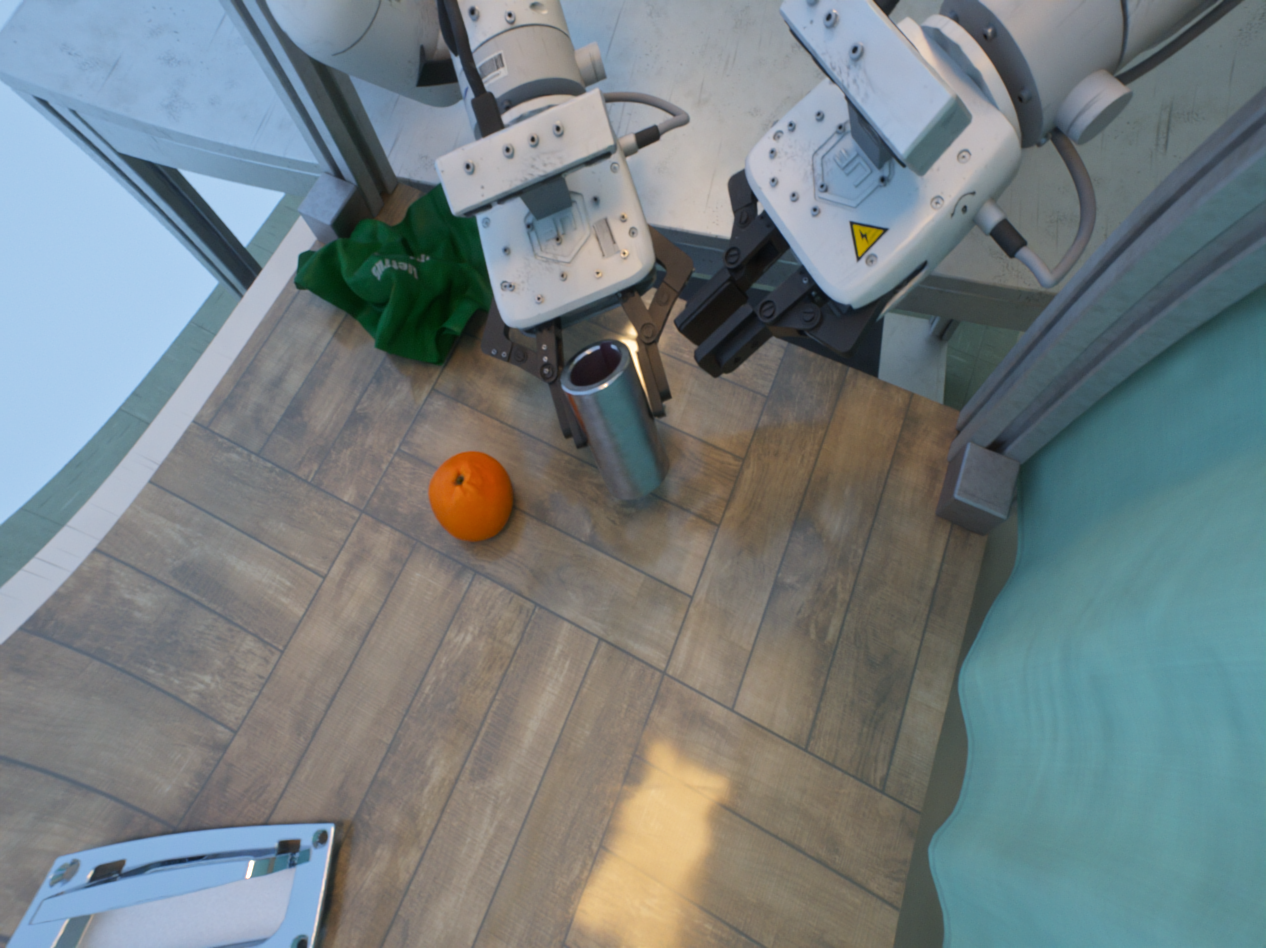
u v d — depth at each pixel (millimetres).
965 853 360
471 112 394
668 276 402
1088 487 390
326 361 544
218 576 486
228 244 857
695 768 426
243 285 890
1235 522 264
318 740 444
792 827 411
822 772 421
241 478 512
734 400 513
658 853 411
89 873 415
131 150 706
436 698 449
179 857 413
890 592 457
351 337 551
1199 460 313
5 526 1433
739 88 638
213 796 436
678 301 546
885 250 309
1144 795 271
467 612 468
